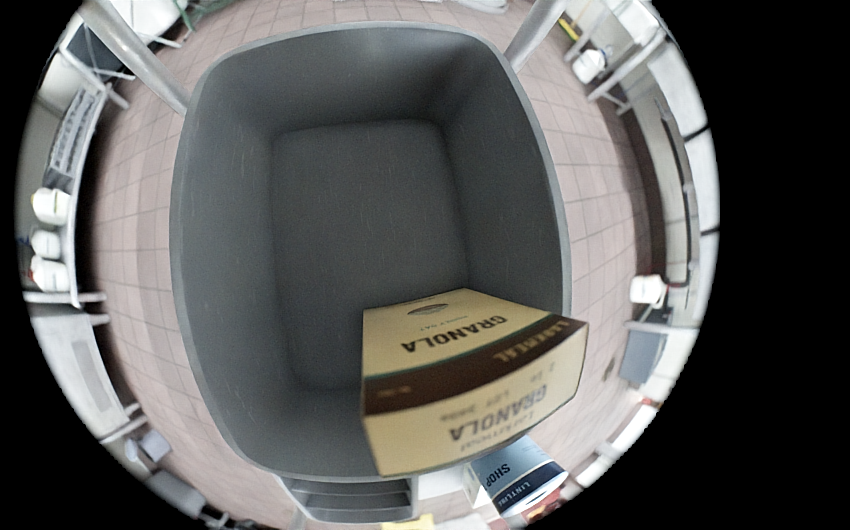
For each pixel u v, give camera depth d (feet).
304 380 0.932
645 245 1.982
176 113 2.280
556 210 0.533
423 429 0.248
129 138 2.240
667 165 1.313
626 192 2.170
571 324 0.312
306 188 1.113
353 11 2.622
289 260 1.050
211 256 0.632
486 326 0.501
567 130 2.303
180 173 0.541
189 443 1.305
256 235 0.941
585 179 2.169
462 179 1.060
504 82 0.644
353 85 0.930
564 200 2.102
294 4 2.708
